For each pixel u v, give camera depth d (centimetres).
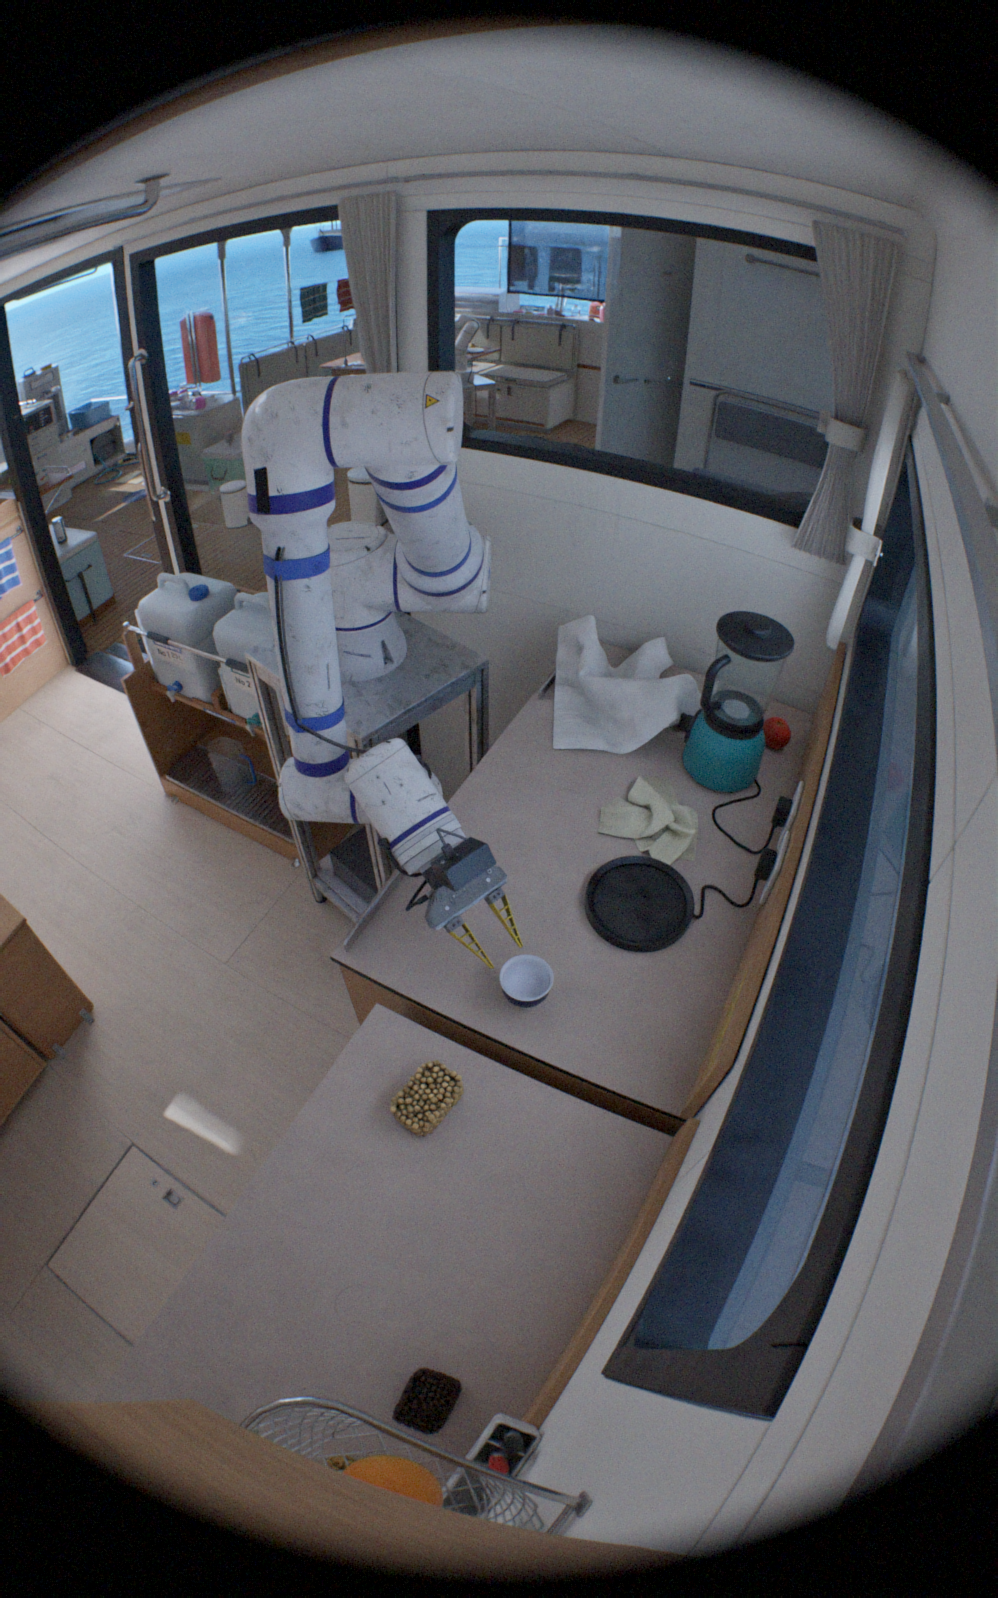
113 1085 172.3
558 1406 52.9
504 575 165.6
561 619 166.7
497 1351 66.6
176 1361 60.5
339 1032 190.9
